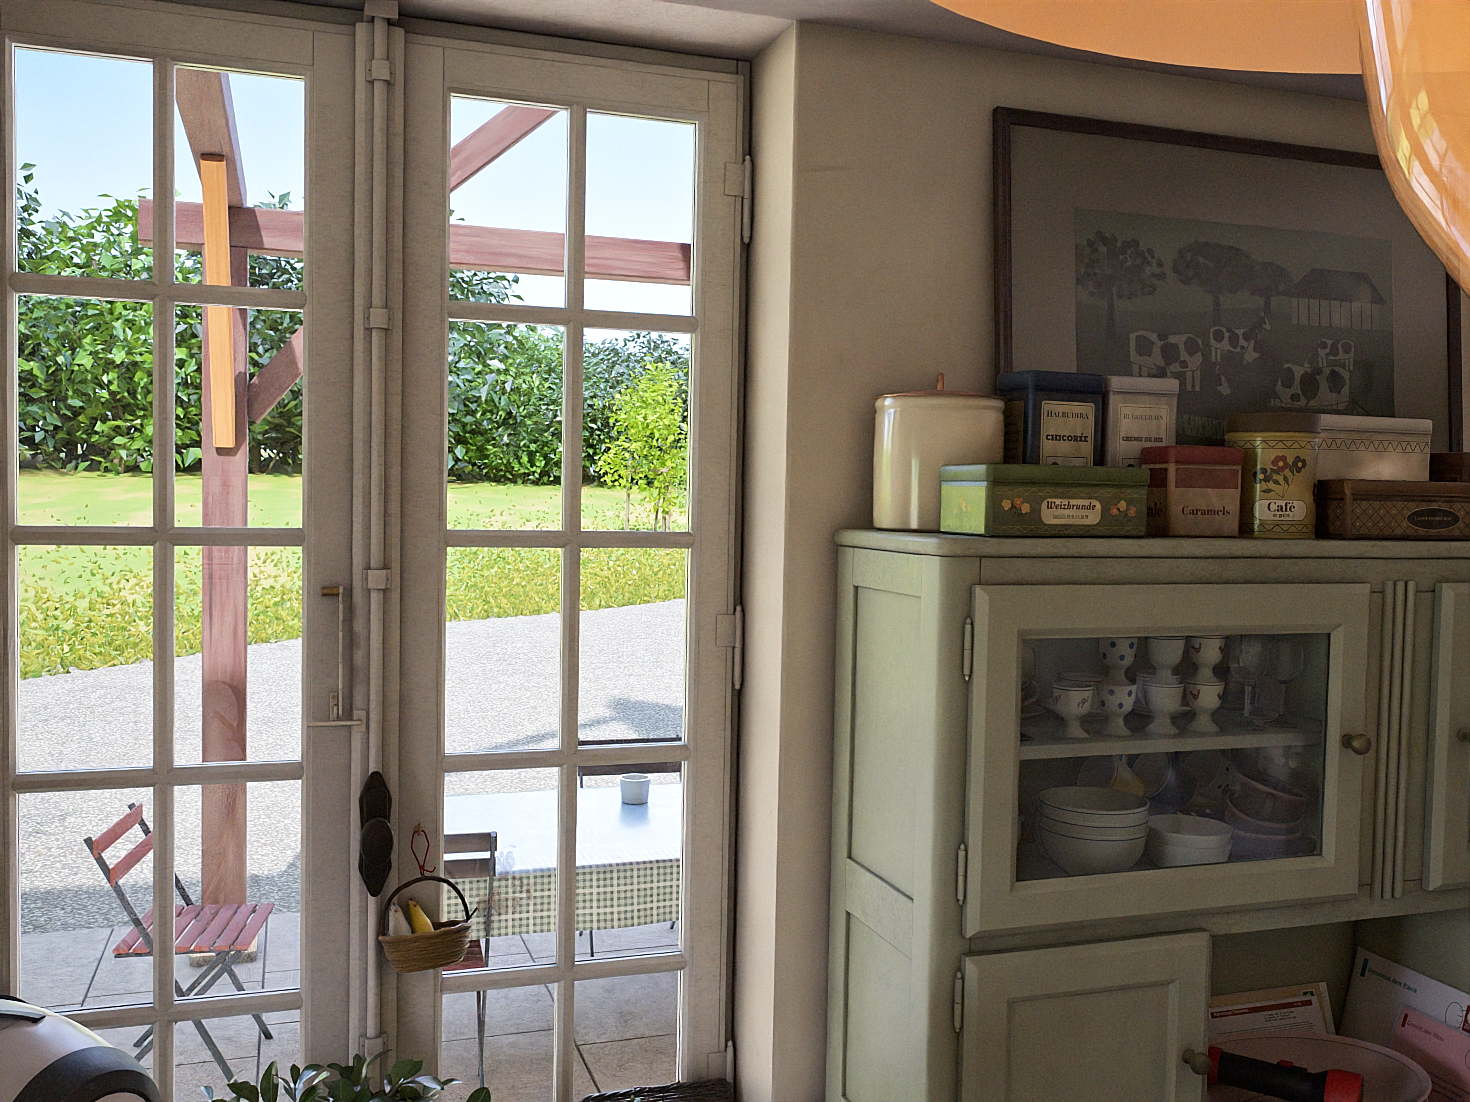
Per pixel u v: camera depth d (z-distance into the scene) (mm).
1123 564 1517
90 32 1558
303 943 1692
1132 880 1519
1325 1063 1839
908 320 1752
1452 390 2008
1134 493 1529
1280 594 1564
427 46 1682
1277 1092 1719
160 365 1605
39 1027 876
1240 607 1546
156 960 1639
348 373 1670
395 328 1672
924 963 1480
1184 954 1545
